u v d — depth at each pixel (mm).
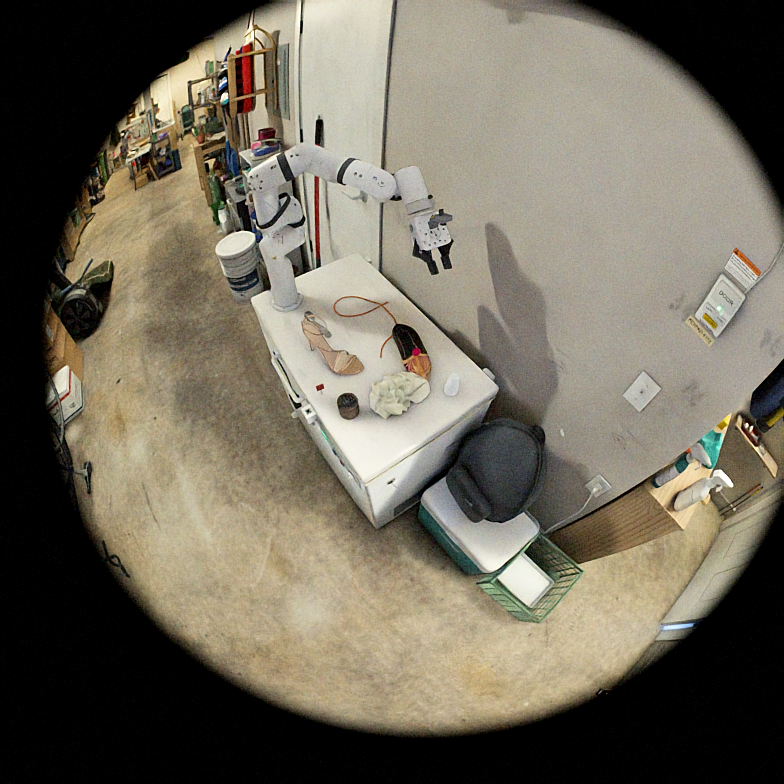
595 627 1235
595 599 1351
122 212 3638
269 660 1017
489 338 1234
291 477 1704
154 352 2085
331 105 1295
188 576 1209
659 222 563
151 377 1948
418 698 988
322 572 1402
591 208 687
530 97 634
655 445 803
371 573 1434
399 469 1053
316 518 1582
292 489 1662
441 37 683
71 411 1534
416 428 1022
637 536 1024
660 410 754
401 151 1111
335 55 1064
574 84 528
